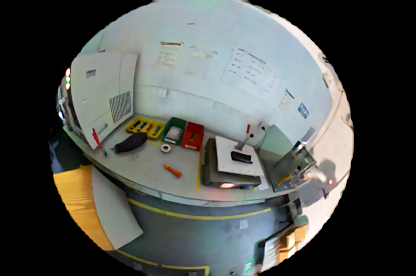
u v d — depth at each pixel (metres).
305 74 0.348
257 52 0.415
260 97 0.698
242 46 0.404
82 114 0.205
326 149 0.625
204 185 0.531
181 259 0.315
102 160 0.376
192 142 0.801
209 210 1.003
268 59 0.430
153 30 0.284
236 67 0.553
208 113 0.891
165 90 0.693
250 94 0.699
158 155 0.596
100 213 0.167
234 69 0.569
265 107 0.767
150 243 0.408
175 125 0.872
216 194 0.500
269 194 0.565
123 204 0.564
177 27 0.301
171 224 0.723
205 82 0.687
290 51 0.255
